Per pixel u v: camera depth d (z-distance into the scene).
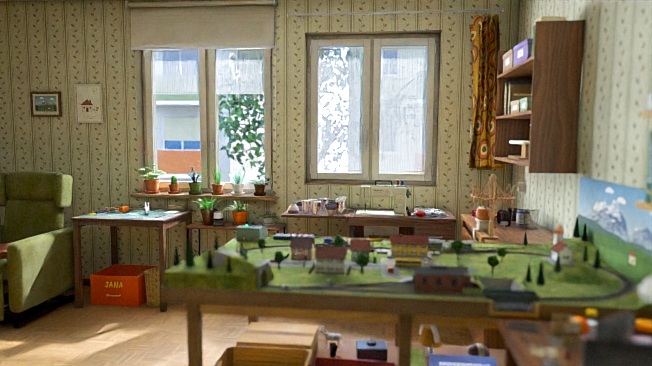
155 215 4.074
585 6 2.607
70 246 4.049
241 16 4.231
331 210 3.864
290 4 4.188
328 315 1.894
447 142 4.136
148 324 3.691
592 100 2.489
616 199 2.195
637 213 2.009
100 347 3.292
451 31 4.054
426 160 4.267
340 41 4.263
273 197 4.255
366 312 1.875
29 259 3.595
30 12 4.469
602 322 1.093
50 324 3.687
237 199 4.296
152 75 4.513
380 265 2.219
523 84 3.336
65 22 4.438
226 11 4.243
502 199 2.696
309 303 1.827
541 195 3.287
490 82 4.006
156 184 4.433
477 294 1.810
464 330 3.614
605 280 2.019
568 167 2.675
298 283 1.943
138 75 4.459
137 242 4.546
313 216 3.864
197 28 4.283
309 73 4.343
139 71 4.476
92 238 4.595
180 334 3.508
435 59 4.206
